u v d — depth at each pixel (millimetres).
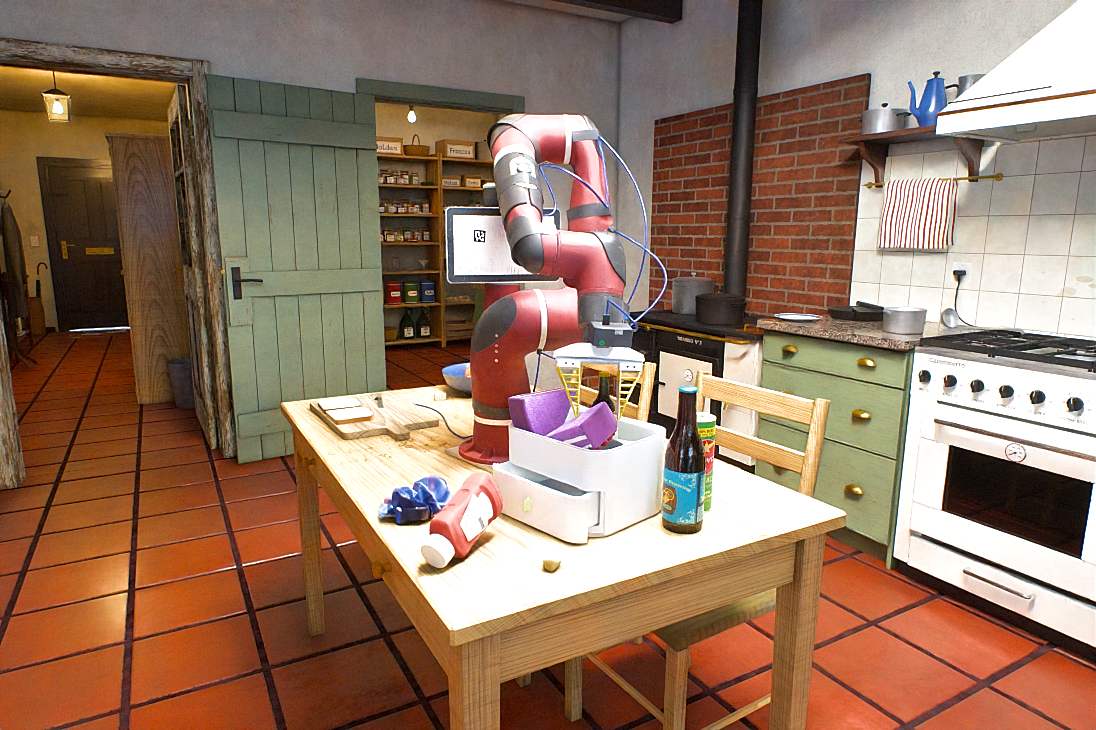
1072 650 2130
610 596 1034
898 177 3069
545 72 4511
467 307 8249
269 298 3762
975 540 2289
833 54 3311
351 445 1679
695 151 4154
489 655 974
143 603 2387
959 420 2299
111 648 2129
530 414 1249
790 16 3507
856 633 2228
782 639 1356
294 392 3925
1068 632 2081
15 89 7038
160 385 5176
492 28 4285
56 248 8650
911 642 2184
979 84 2321
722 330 3288
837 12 3272
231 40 3603
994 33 2686
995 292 2757
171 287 5104
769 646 2155
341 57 3881
